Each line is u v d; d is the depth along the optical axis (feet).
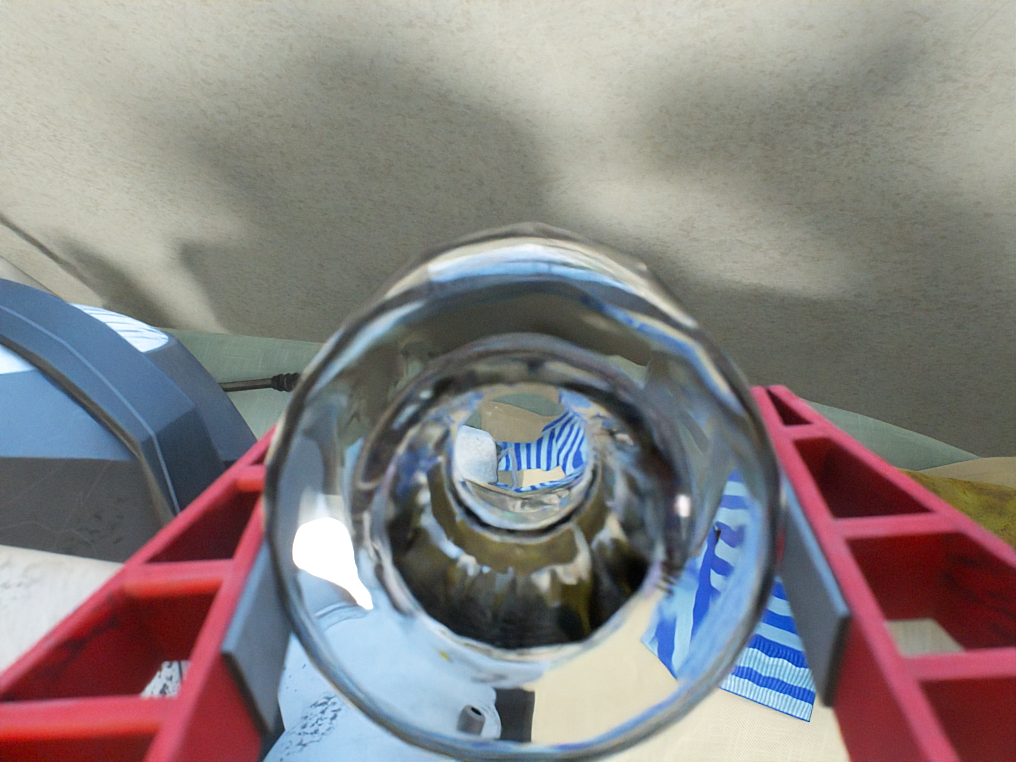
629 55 1.587
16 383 0.451
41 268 3.320
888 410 3.013
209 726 0.214
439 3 1.555
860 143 1.695
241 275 2.989
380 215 2.370
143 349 0.535
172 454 0.484
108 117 2.156
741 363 2.869
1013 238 1.898
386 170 2.139
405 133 1.969
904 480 0.252
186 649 0.268
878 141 1.679
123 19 1.774
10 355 0.467
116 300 3.513
